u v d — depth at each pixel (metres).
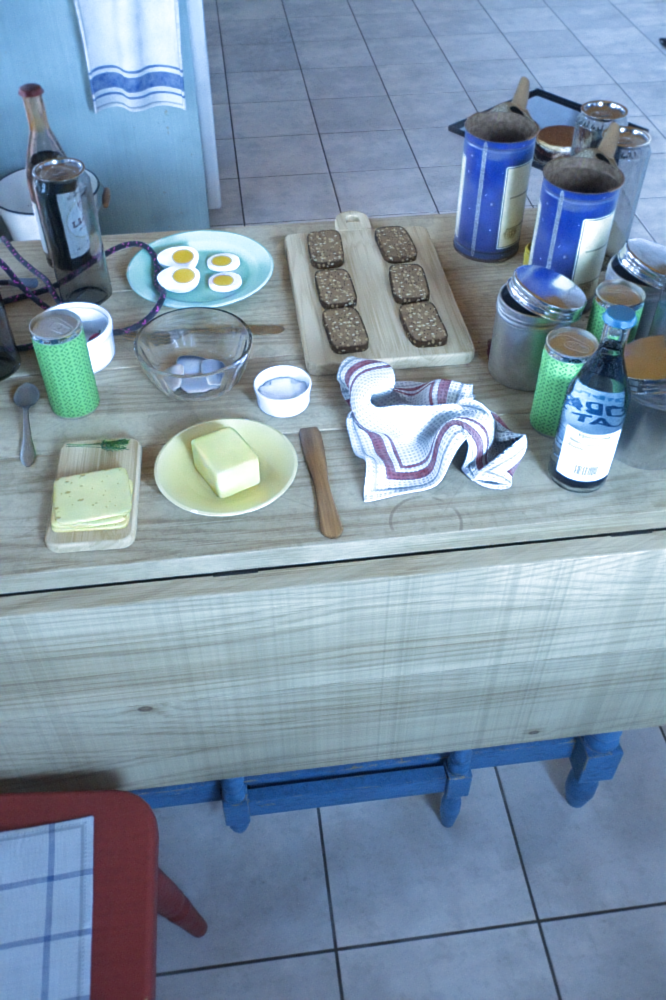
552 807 1.470
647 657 1.048
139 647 0.907
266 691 0.995
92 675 0.930
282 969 1.299
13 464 0.952
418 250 1.221
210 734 1.041
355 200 2.886
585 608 0.962
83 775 1.068
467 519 0.898
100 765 1.057
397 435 0.958
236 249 1.232
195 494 0.907
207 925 1.341
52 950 0.886
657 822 1.453
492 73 3.620
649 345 0.919
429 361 1.062
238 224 2.782
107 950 0.891
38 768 1.044
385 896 1.370
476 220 1.194
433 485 0.916
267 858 1.411
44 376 0.964
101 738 1.017
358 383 0.957
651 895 1.372
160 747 1.047
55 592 0.867
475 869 1.399
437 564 0.893
